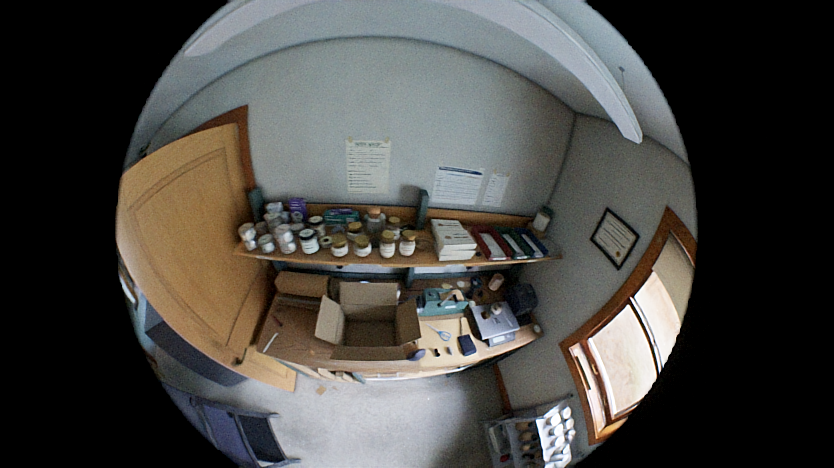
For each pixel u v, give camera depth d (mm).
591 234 674
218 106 423
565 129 720
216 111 434
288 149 703
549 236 1040
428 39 453
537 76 482
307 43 400
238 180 675
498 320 967
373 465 468
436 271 1318
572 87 382
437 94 643
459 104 674
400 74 577
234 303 621
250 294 787
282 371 912
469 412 986
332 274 1209
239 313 643
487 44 384
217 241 542
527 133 757
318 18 232
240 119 522
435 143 784
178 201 270
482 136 772
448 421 922
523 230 1023
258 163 704
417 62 545
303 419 735
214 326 414
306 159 752
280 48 363
